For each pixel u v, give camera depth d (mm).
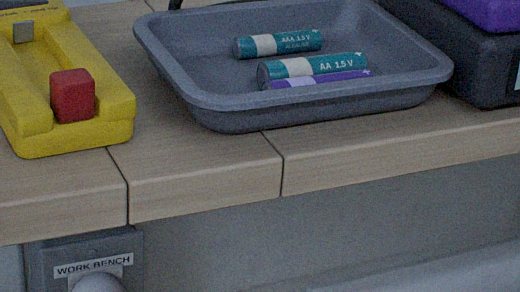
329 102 407
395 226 744
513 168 769
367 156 408
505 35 419
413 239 760
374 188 715
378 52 472
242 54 454
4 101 378
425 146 419
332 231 719
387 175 418
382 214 732
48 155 377
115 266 586
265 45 458
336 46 481
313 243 717
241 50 453
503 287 840
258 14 473
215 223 670
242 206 672
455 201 759
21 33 437
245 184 389
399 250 759
